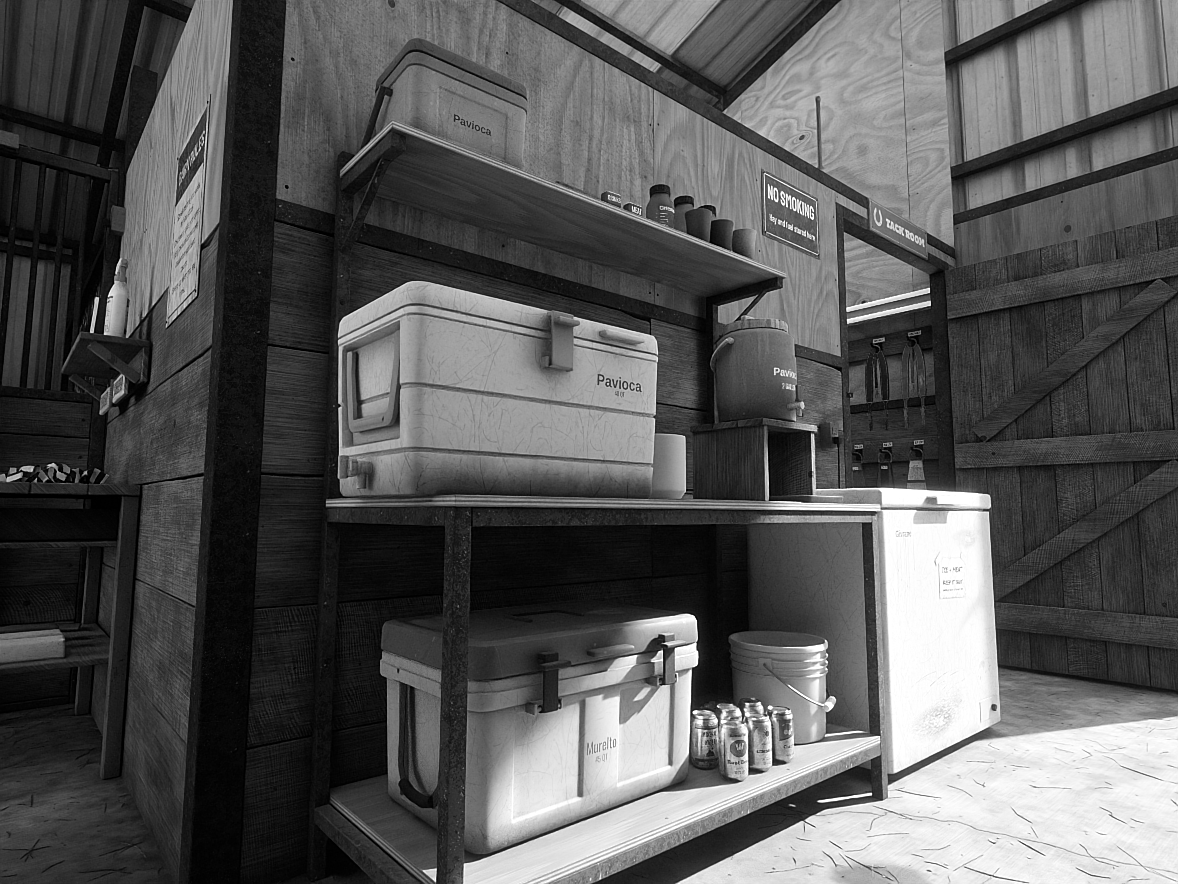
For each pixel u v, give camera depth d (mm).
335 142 1660
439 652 1298
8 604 2704
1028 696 2983
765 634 2093
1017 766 2149
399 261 1744
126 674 2060
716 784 1556
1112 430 3253
